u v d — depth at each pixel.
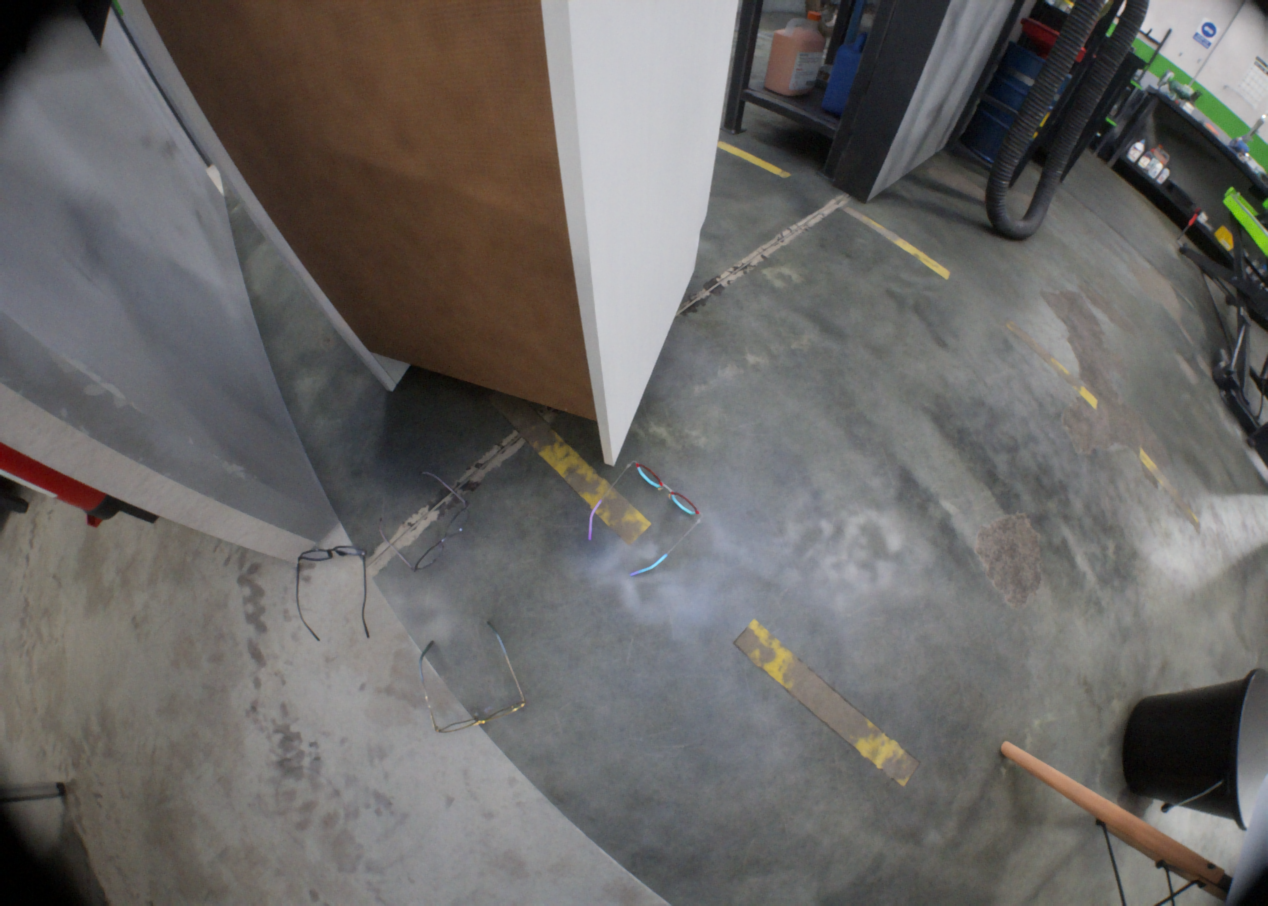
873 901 0.373
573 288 0.362
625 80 0.235
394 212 0.327
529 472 0.673
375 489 0.645
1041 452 0.728
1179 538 0.629
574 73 0.177
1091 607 0.569
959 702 0.513
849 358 0.806
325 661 0.511
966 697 0.516
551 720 0.507
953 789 0.448
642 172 0.344
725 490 0.671
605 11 0.171
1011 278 1.008
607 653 0.554
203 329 0.494
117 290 0.274
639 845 0.430
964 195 1.231
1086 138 1.298
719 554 0.624
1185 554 0.608
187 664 0.462
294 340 0.793
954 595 0.594
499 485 0.660
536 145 0.239
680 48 0.305
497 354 0.512
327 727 0.464
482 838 0.419
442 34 0.172
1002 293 0.965
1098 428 0.770
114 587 0.491
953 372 0.809
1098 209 1.509
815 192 1.101
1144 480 0.705
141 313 0.316
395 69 0.196
